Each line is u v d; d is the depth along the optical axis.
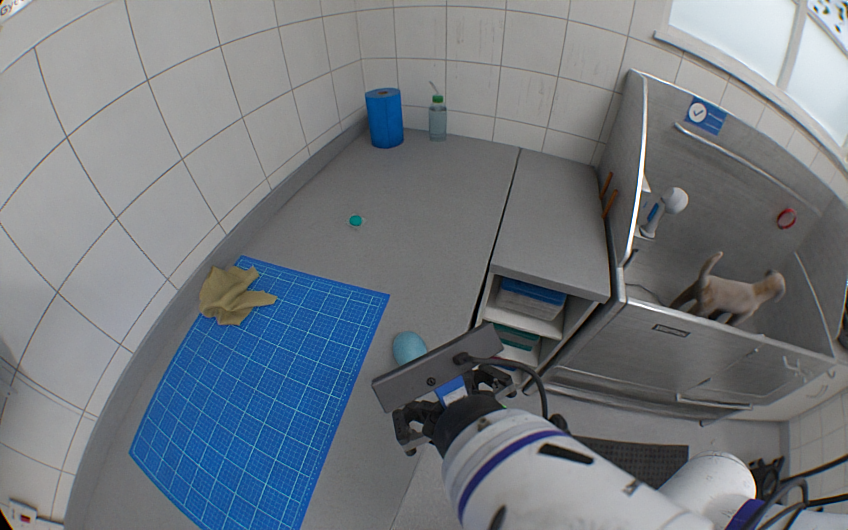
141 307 0.424
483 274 0.625
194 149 0.482
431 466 1.049
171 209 0.467
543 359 0.961
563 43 0.691
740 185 0.668
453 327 0.541
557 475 0.111
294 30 0.607
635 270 1.121
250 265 0.643
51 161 0.168
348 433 0.407
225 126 0.542
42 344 0.171
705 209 0.816
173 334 0.503
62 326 0.225
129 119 0.305
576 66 0.729
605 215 0.745
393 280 0.616
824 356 0.306
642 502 0.075
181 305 0.520
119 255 0.358
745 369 0.517
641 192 0.592
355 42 0.875
